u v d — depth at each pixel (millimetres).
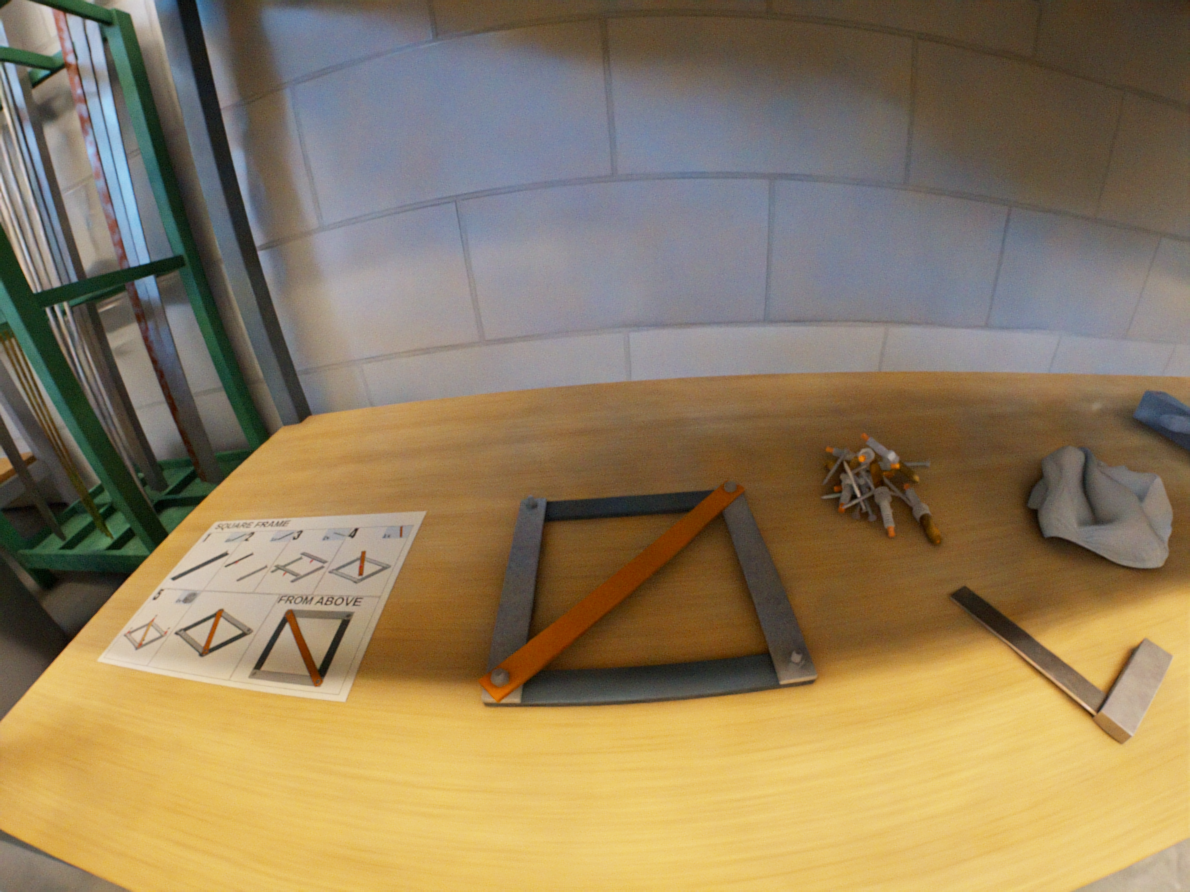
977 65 410
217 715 240
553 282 630
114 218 465
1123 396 531
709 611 303
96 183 435
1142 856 115
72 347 412
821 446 469
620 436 523
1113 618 226
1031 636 230
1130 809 132
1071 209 502
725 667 257
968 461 418
